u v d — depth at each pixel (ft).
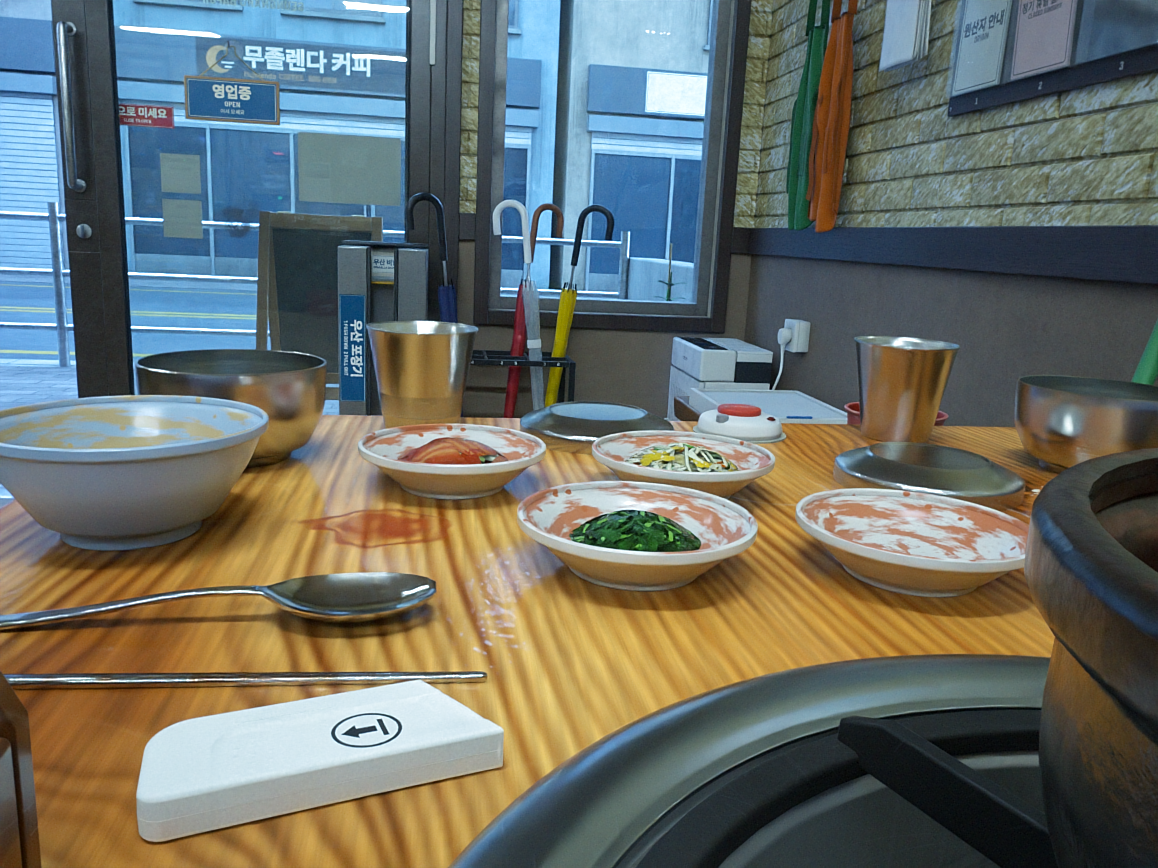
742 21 8.960
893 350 2.085
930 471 1.651
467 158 8.917
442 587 1.151
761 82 9.207
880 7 6.791
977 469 1.665
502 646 0.995
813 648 1.029
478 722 0.766
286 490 1.534
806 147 7.620
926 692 0.916
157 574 1.147
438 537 1.332
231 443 1.207
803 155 7.674
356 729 0.748
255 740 0.726
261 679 0.883
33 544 1.229
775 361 8.813
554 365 8.568
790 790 0.750
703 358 8.385
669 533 1.210
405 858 0.653
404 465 1.451
